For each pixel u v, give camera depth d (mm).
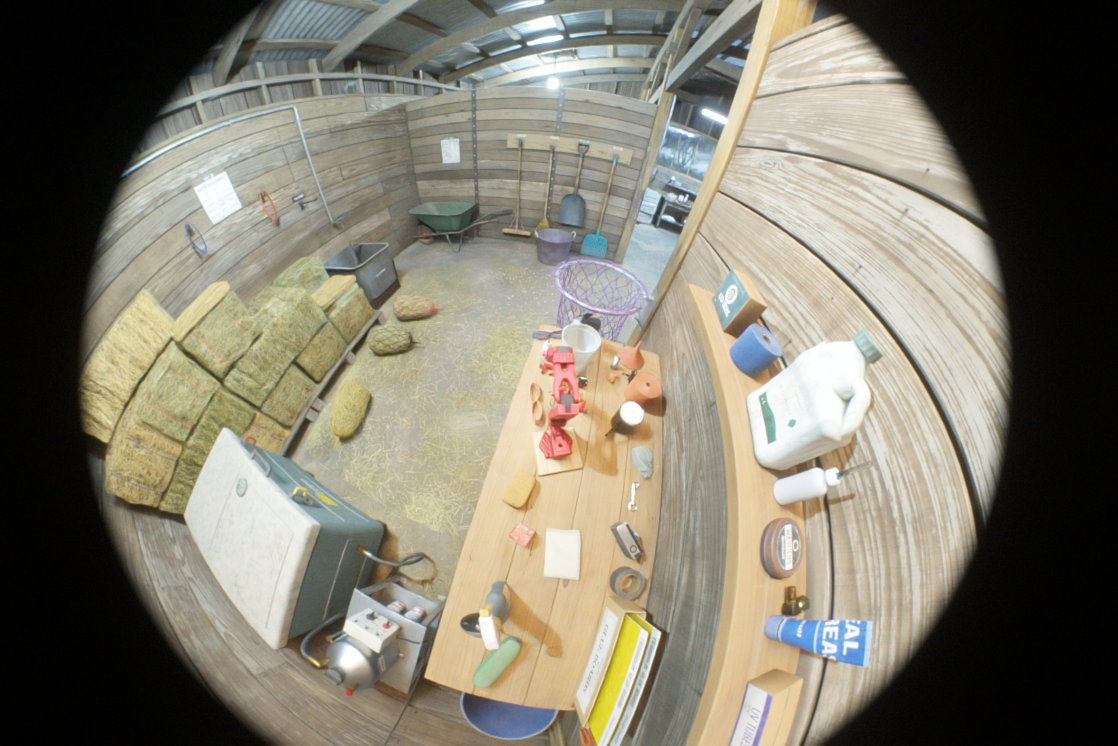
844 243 162
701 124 2764
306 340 1223
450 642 332
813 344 244
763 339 295
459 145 2138
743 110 309
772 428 221
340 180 1491
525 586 461
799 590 118
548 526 569
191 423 383
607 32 1028
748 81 229
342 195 1620
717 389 324
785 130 207
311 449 1252
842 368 136
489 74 2133
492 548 516
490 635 233
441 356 1916
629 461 701
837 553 104
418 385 1727
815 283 237
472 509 1259
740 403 294
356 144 1398
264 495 463
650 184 4342
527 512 588
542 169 2332
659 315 1085
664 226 5134
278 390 1030
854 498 115
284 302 1051
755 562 157
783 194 282
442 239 3317
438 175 2526
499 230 3218
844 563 87
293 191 1058
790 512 189
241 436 733
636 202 2400
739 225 469
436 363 1868
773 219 331
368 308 1849
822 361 163
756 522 187
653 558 516
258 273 1062
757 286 406
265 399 944
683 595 339
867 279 131
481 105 1669
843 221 153
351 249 2029
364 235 2207
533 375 864
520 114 1751
